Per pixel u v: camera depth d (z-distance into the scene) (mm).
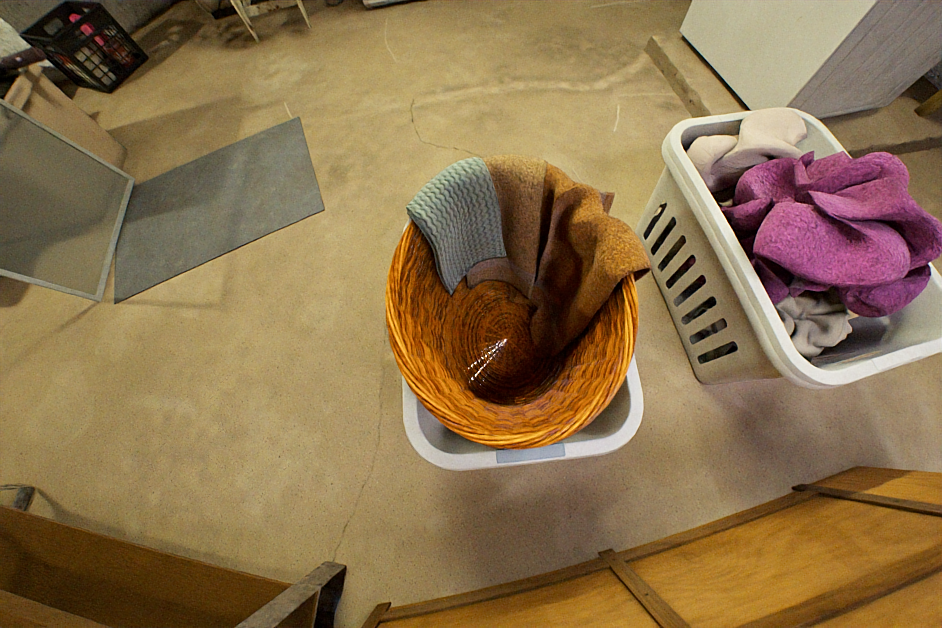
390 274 546
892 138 1128
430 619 654
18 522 691
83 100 1518
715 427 871
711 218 652
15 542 675
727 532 698
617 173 1175
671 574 601
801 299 668
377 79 1412
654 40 1362
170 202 1210
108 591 640
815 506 679
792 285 605
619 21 1518
